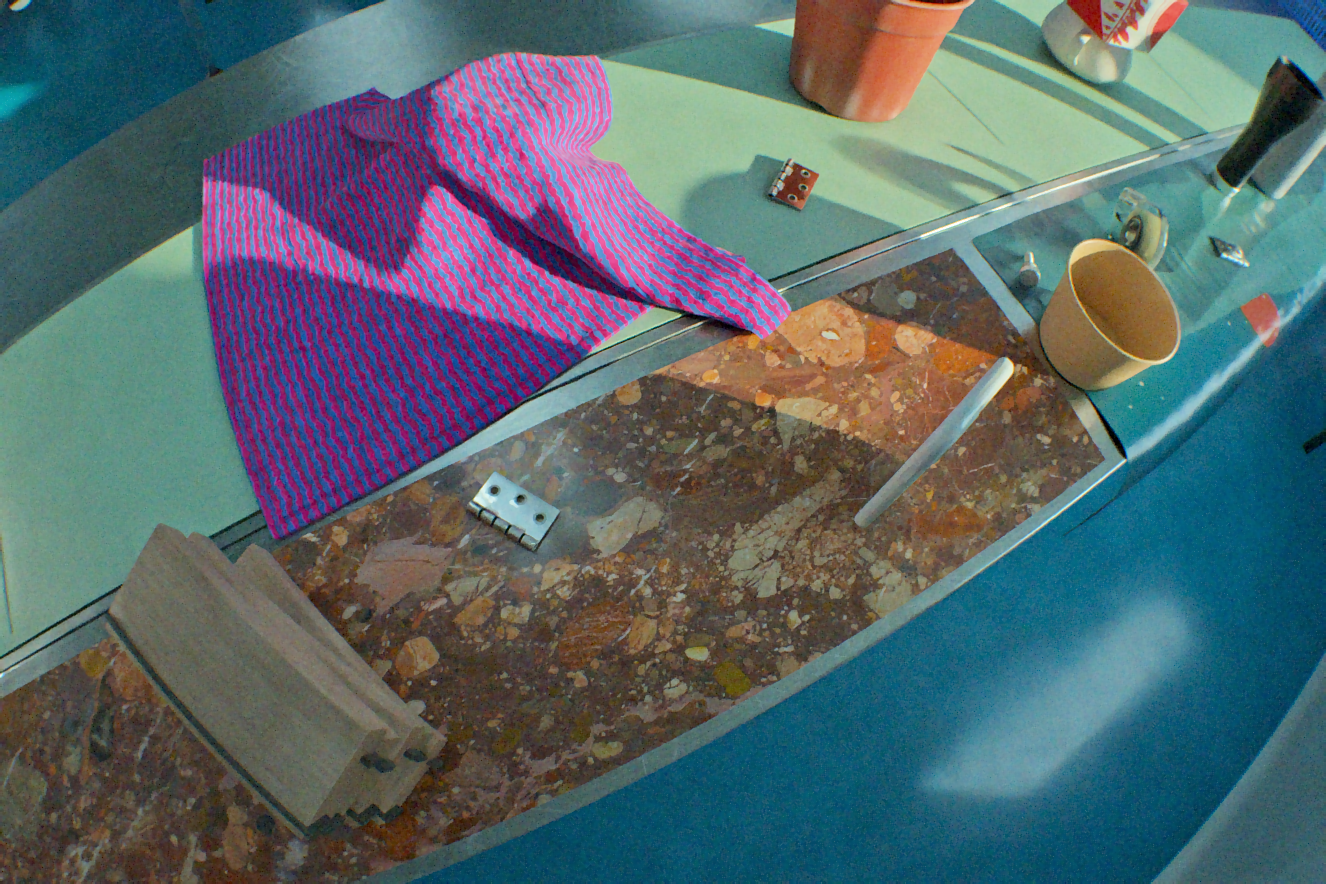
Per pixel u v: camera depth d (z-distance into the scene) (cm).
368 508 45.0
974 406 34.0
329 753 26.2
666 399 49.5
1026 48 72.6
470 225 50.7
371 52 63.3
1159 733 115.9
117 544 42.0
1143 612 125.9
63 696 37.1
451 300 50.8
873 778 111.9
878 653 120.5
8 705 35.8
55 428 44.8
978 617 123.9
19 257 51.7
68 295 50.1
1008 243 58.0
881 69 55.0
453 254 51.0
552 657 42.4
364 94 58.4
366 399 47.4
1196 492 137.8
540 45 64.2
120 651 39.2
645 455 47.8
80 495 43.0
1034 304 55.6
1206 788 110.9
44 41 191.9
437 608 43.0
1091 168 64.9
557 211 48.4
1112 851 106.3
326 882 35.4
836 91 59.1
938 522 47.4
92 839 33.3
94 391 46.4
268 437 45.8
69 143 160.8
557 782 39.5
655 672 42.5
